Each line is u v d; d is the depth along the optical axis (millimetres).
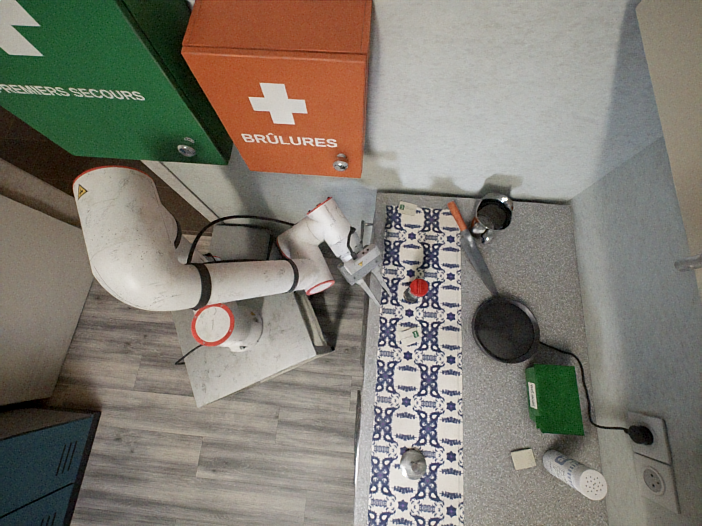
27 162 2142
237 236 1429
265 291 636
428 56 564
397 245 951
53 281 1646
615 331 783
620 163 804
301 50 451
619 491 736
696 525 571
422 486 774
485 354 852
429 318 888
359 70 457
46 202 1611
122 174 489
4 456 1191
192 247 603
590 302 875
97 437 1653
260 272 618
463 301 900
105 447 1639
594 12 470
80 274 1799
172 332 1796
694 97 328
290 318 1032
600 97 615
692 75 332
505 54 547
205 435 1643
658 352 668
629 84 582
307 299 1622
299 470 1587
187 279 497
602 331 824
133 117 574
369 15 465
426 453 794
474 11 484
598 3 458
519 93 623
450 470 782
